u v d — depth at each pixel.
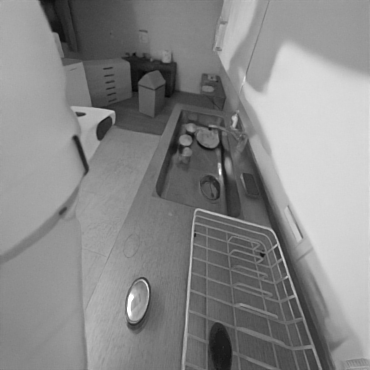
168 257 0.440
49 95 0.075
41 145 0.075
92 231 1.000
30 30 0.064
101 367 0.291
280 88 0.130
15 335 0.065
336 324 0.304
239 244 0.484
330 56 0.084
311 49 0.100
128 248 0.448
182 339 0.326
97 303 0.356
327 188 0.073
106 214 1.096
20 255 0.087
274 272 0.434
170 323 0.342
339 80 0.076
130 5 2.758
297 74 0.110
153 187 0.626
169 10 2.667
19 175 0.067
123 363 0.296
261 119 0.156
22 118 0.065
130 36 3.017
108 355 0.302
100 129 0.144
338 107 0.075
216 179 0.868
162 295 0.376
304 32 0.110
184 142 1.103
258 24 0.215
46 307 0.072
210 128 0.845
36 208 0.078
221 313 0.361
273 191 0.584
